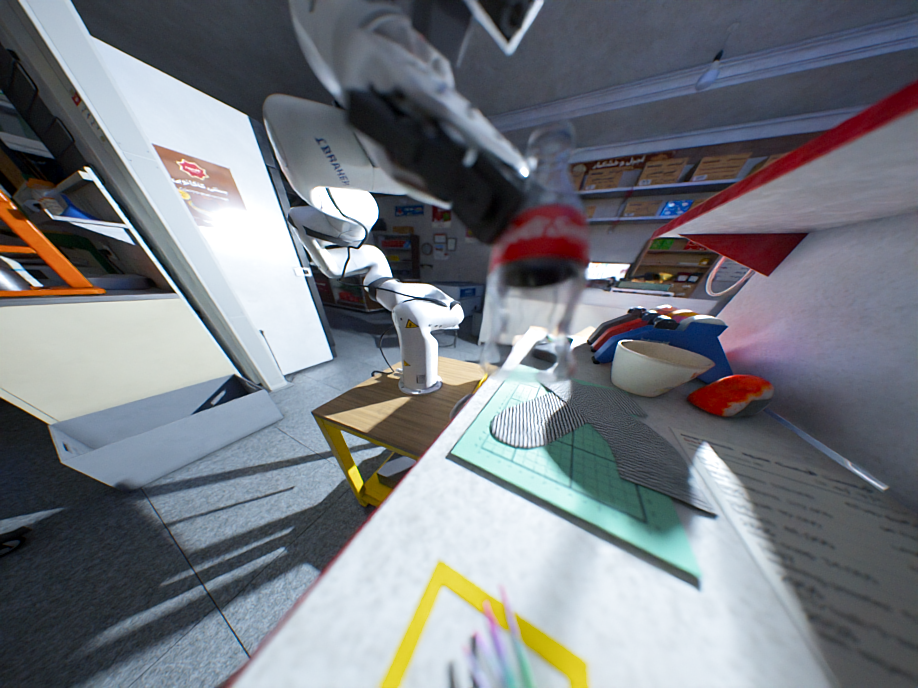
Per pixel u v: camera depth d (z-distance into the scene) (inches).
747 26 56.66
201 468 33.61
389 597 4.02
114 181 30.52
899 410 7.34
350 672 3.25
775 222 11.19
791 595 4.40
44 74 24.86
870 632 3.98
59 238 43.03
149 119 31.16
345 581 4.18
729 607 4.19
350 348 85.83
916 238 8.45
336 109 7.37
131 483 29.32
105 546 24.09
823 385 9.47
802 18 54.24
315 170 7.88
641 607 4.11
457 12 4.10
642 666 3.47
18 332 26.02
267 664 3.27
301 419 45.49
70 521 26.05
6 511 26.59
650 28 58.58
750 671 3.50
